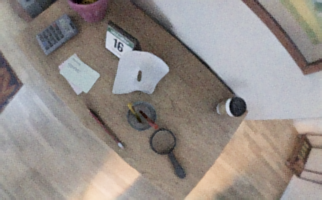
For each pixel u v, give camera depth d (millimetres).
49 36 454
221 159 1709
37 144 1350
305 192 1521
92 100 467
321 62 218
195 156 500
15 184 1202
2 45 1402
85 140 1469
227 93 561
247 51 385
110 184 1440
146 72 484
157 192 1515
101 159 1469
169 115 506
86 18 468
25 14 837
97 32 505
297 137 1997
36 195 1240
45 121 1410
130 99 491
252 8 260
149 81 489
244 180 1724
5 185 1165
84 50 486
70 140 1436
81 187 1373
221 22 375
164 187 464
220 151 520
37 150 1339
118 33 406
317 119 1648
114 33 413
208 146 515
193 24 457
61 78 457
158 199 1502
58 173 1348
